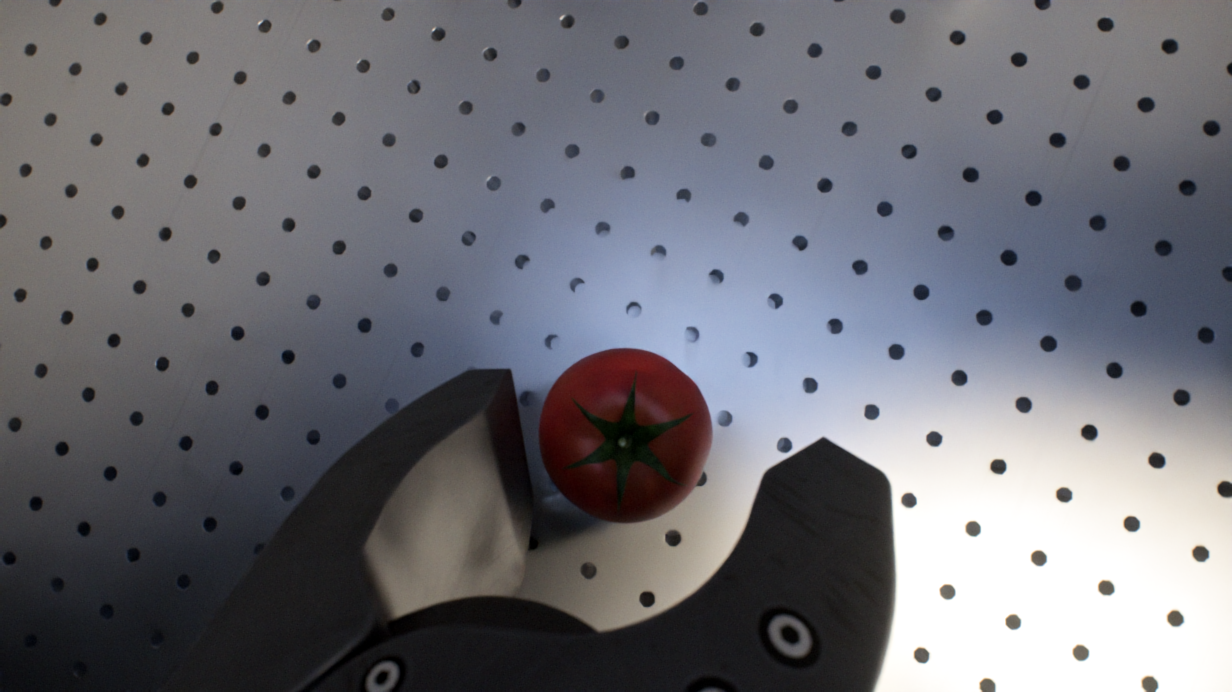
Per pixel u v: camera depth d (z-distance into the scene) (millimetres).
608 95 203
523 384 198
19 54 223
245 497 202
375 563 83
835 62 198
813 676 63
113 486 206
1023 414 184
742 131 199
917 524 184
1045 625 179
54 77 221
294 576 75
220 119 214
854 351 190
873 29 198
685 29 203
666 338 195
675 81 202
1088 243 187
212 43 217
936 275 190
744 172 197
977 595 181
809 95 198
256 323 207
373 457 98
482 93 207
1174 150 187
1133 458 181
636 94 203
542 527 193
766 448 190
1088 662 177
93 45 220
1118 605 178
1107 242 187
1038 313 187
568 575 191
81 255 214
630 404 148
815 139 196
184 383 207
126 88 222
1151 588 178
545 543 193
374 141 209
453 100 208
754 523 84
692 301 195
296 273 207
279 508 201
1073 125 190
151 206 213
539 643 66
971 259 189
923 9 197
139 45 219
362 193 211
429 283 203
